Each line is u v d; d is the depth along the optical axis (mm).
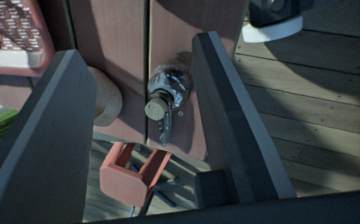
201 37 67
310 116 957
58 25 234
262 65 889
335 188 1154
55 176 51
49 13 229
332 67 818
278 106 974
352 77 818
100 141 1518
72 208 56
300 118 977
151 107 137
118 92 250
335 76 833
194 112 250
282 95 938
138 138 305
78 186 61
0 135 979
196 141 276
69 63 65
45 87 56
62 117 57
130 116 284
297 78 878
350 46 762
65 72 62
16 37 258
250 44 855
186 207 1697
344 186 1129
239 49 878
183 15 191
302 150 1074
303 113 959
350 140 969
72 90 65
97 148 1579
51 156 50
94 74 234
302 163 1128
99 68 252
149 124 282
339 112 910
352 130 939
